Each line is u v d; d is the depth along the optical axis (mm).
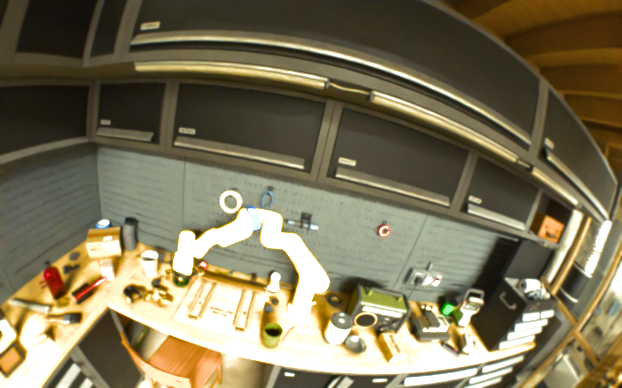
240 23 423
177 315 878
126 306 834
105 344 780
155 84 777
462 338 925
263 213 938
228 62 469
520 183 778
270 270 1278
